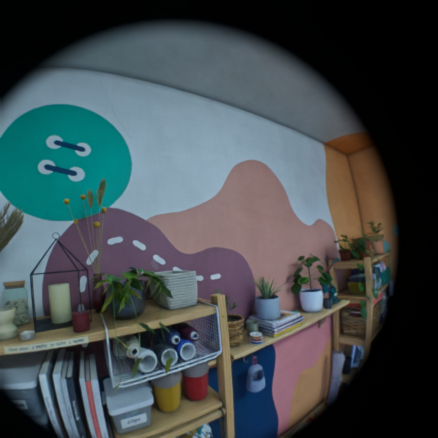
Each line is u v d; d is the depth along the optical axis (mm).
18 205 755
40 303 752
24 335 460
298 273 1305
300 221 1504
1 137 741
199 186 1135
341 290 1691
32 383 451
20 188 764
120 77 1007
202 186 1144
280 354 1264
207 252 1106
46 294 766
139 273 935
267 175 1398
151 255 969
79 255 836
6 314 469
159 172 1039
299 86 1127
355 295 1419
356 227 1987
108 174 927
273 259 1321
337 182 1897
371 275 1278
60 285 620
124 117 992
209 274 1095
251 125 1401
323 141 1838
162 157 1057
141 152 1010
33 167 792
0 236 539
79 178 870
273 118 1490
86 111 912
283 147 1537
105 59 886
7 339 460
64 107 868
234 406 1070
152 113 1064
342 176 1981
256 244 1269
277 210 1397
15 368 519
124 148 974
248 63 973
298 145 1645
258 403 1147
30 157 790
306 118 1477
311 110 1370
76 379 581
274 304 1041
